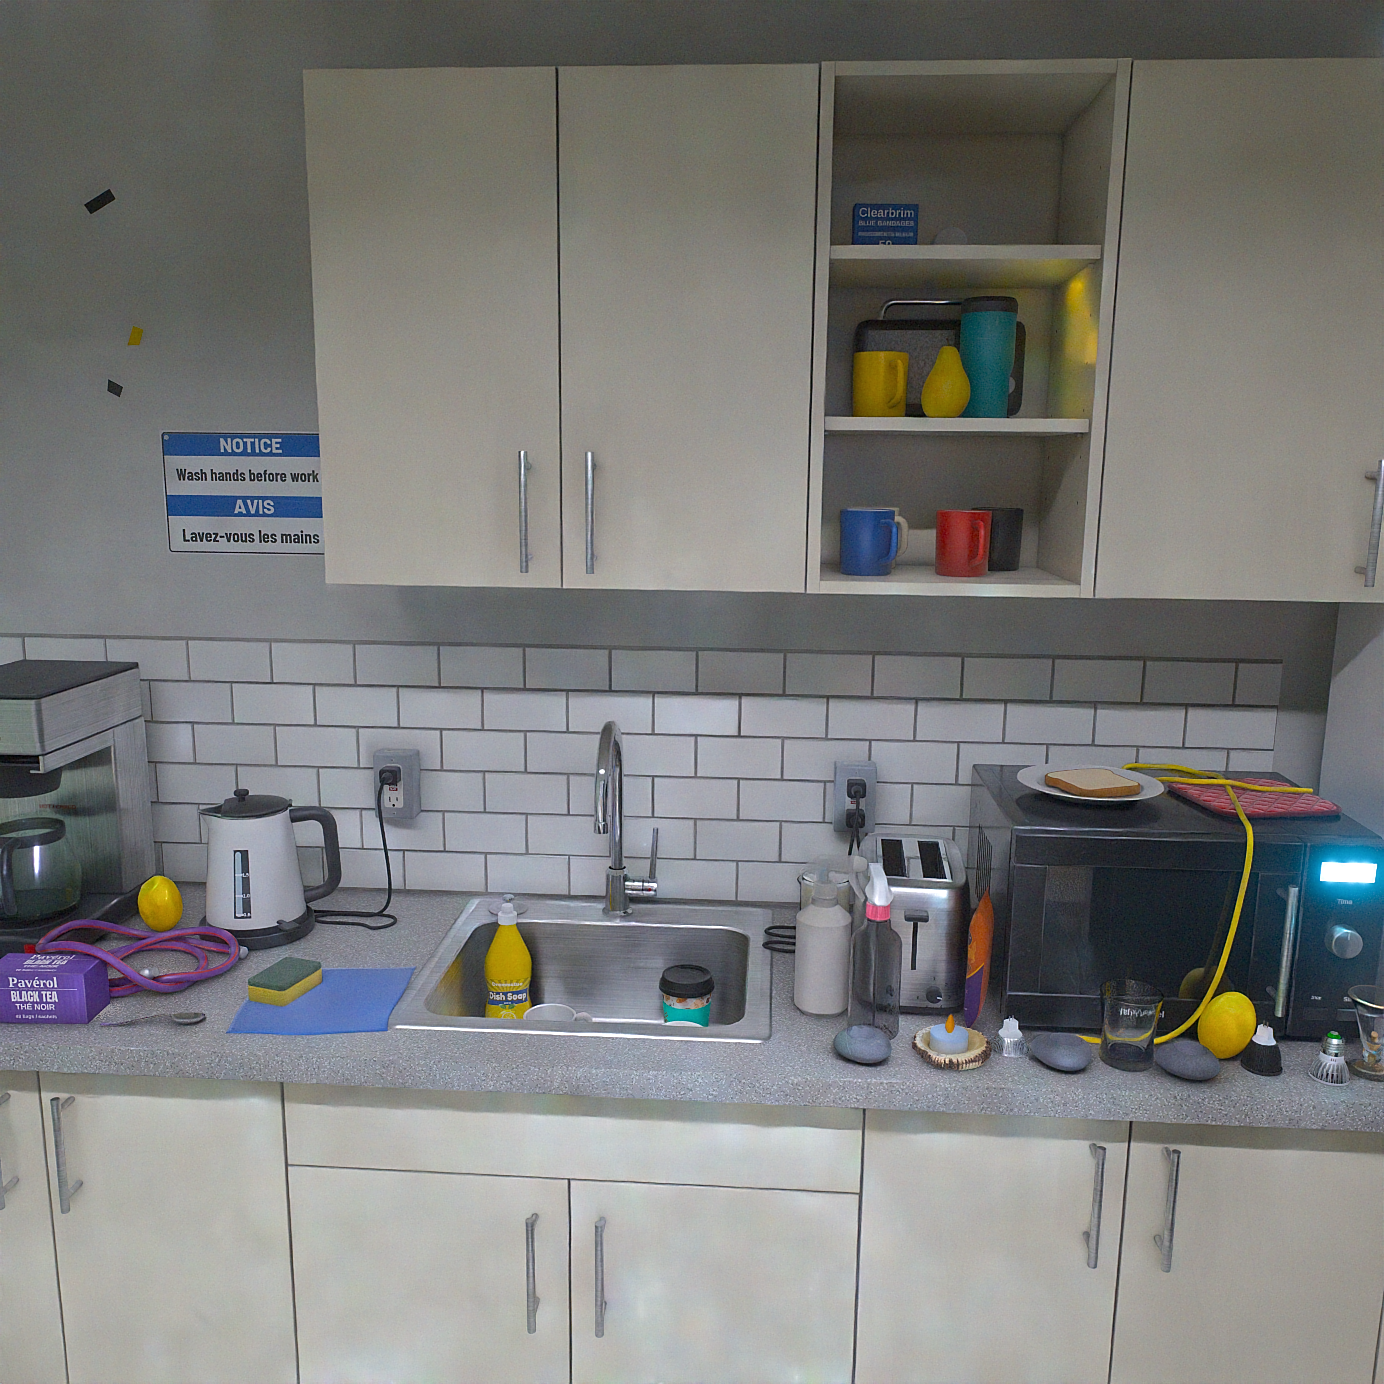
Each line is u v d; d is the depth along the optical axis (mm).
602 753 1899
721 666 2103
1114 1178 1610
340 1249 1710
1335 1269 1612
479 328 1706
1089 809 1754
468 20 1942
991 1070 1594
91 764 2014
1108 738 2080
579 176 1659
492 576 1770
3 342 2089
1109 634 2052
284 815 1987
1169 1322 1643
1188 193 1611
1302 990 1654
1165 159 1605
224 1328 1747
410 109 1658
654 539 1744
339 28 1958
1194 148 1600
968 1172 1622
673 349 1693
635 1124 1643
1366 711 1810
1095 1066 1607
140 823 2095
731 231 1659
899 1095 1566
